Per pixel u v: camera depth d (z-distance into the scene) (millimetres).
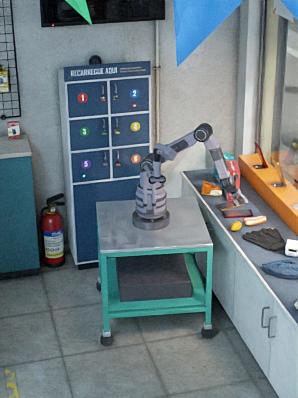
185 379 3875
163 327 4286
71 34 4495
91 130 4466
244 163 4736
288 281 3667
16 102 4570
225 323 4320
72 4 481
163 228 4100
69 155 4493
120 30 4564
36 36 4445
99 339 4186
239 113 4922
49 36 4465
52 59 4524
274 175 4541
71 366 3973
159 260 4326
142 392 3786
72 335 4221
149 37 4630
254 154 4842
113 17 4434
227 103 4947
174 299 4145
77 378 3885
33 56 4487
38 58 4500
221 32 4741
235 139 5052
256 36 4652
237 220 4251
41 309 4454
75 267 4888
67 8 4343
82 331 4254
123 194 4690
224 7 334
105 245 3931
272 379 3698
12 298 4561
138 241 3969
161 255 4378
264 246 3959
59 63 4545
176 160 5014
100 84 4369
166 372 3926
